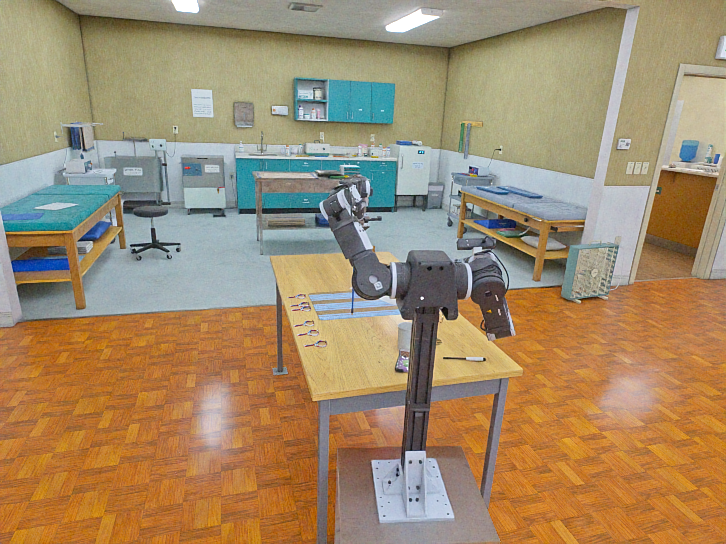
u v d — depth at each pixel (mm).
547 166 5768
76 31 6414
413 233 6745
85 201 4315
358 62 7739
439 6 5082
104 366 3008
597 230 4668
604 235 4712
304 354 1705
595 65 4950
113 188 5032
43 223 3521
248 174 7237
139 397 2708
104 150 7144
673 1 4112
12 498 1988
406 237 6508
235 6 5554
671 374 3225
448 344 1830
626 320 4082
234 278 4654
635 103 4334
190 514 1950
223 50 7157
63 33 5875
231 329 3586
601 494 2154
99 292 4165
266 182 5201
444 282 1215
